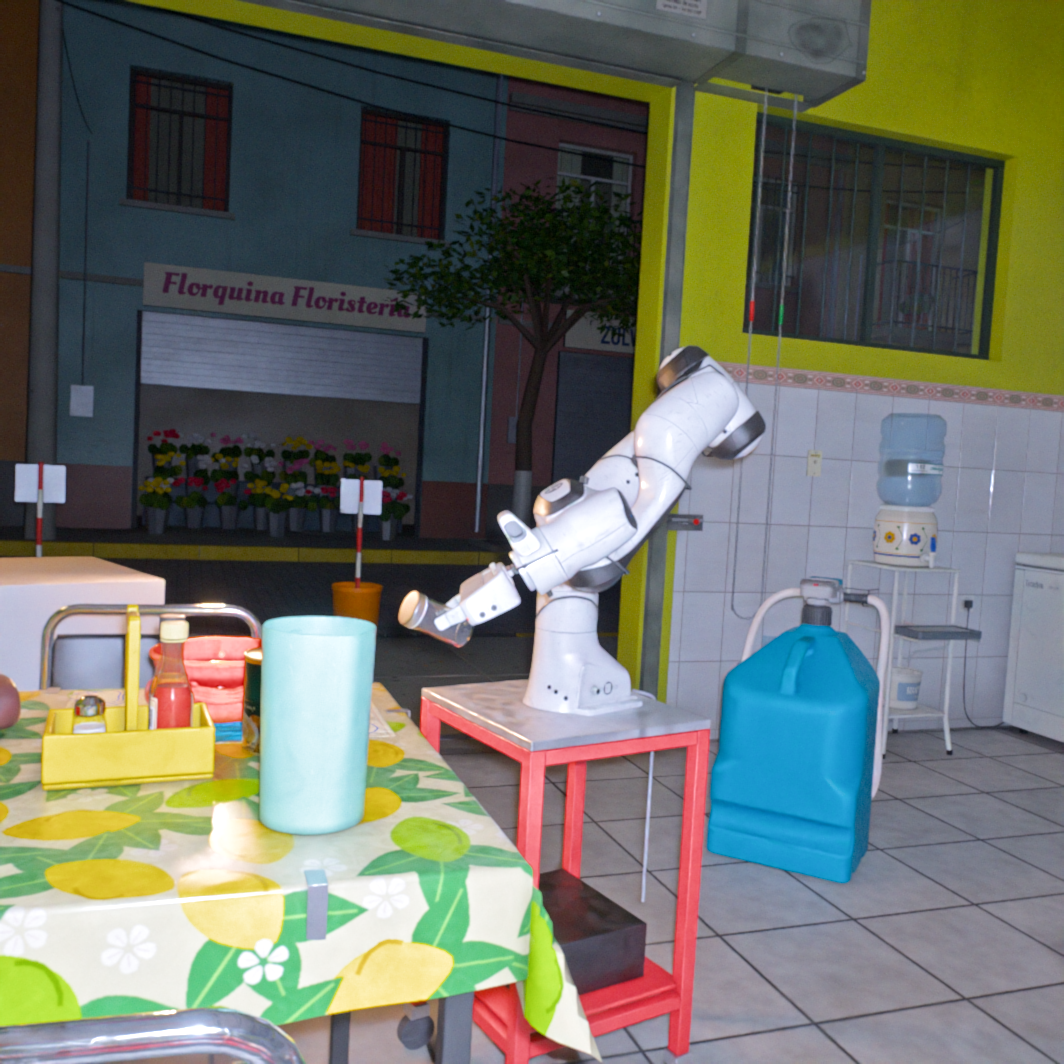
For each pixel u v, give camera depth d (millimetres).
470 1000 989
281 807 1000
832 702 2824
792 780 2864
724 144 4109
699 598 4231
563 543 1398
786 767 2871
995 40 4523
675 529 4126
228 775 1173
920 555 4194
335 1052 1660
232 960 862
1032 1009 2190
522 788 1579
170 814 1038
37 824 991
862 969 2329
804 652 2950
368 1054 1891
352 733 1008
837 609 4471
